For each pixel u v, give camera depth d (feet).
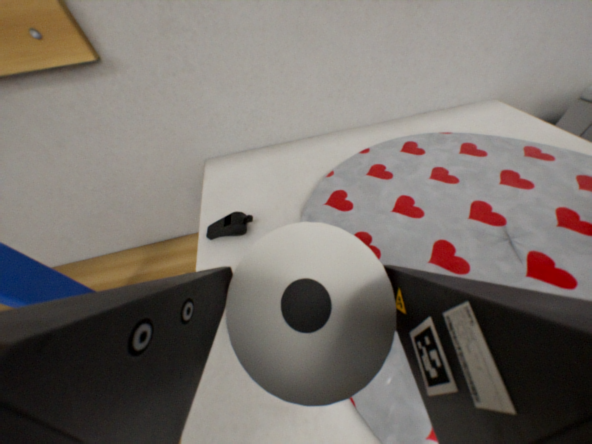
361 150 1.227
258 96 1.145
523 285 0.660
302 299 0.340
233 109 1.162
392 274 0.333
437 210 0.878
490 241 0.767
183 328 0.236
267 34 0.975
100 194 1.325
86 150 1.136
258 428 0.522
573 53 1.399
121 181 1.298
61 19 0.772
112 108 1.034
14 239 1.405
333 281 0.340
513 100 1.551
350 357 0.310
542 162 1.004
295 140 1.363
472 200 0.889
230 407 0.552
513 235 0.774
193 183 1.422
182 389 0.233
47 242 1.480
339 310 0.328
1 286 0.870
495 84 1.426
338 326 0.323
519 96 1.539
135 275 1.522
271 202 1.019
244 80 1.079
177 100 1.073
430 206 0.896
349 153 1.218
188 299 0.246
